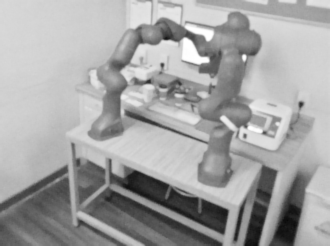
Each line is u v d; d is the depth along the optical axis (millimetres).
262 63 2255
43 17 2164
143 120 2629
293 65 2143
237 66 1393
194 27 2352
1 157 2240
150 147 1883
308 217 2011
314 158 2278
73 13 2347
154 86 2554
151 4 2596
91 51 2600
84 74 2616
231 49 1423
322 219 1960
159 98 2445
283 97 2253
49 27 2224
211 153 1648
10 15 1983
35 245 2162
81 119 2713
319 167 2143
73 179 2105
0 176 2282
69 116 2626
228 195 1563
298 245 2134
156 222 2389
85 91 2513
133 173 2767
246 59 2212
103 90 2514
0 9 1925
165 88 2369
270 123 1868
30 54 2171
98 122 1933
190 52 2443
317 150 2246
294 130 2133
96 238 2234
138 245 2034
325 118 2143
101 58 2714
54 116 2501
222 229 2369
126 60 1824
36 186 2564
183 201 2597
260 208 2583
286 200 2321
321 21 1953
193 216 2463
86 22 2468
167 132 2043
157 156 1809
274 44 2166
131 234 2280
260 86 2321
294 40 2087
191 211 2507
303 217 2036
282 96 2255
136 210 2482
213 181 1618
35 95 2302
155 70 2644
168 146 1904
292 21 2056
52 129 2525
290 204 2501
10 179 2358
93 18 2512
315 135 2218
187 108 2324
